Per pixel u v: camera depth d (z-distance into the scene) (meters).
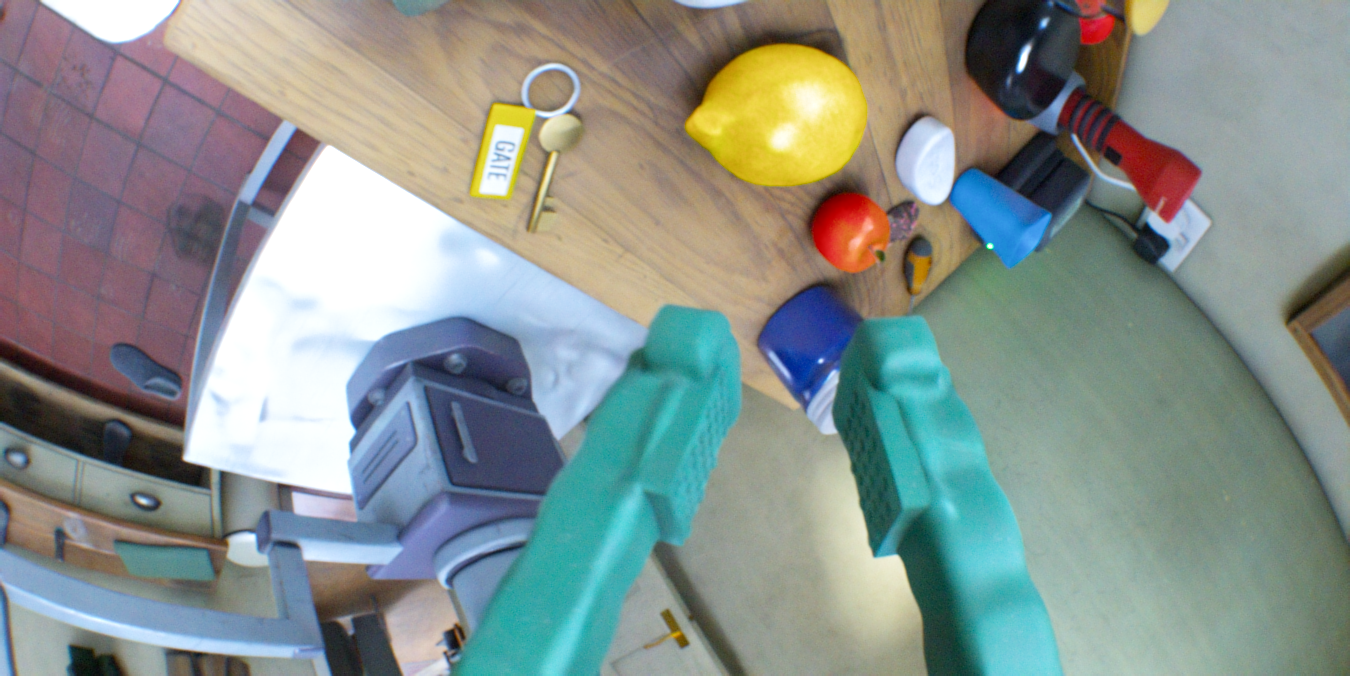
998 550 0.063
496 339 0.525
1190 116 0.303
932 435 0.080
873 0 0.248
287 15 0.112
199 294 0.803
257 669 0.838
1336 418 0.231
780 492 1.698
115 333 0.648
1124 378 0.504
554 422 0.741
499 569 0.384
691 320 0.094
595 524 0.073
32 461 0.318
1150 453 0.458
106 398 0.692
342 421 0.495
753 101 0.207
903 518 0.072
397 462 0.391
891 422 0.082
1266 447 0.355
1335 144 0.132
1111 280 0.543
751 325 0.459
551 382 0.666
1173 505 0.420
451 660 3.414
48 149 0.281
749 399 1.862
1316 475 0.285
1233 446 0.389
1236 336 0.404
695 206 0.311
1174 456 0.438
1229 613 0.315
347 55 0.140
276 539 0.258
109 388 0.690
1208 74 0.245
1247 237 0.311
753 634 1.566
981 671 0.050
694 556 1.763
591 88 0.214
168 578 0.708
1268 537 0.314
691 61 0.230
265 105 0.131
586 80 0.210
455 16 0.155
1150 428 0.467
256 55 0.114
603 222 0.281
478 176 0.212
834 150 0.225
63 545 0.348
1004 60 0.280
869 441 0.085
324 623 2.075
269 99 0.130
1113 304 0.535
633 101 0.232
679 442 0.083
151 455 0.830
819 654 1.442
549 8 0.174
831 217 0.351
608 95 0.222
